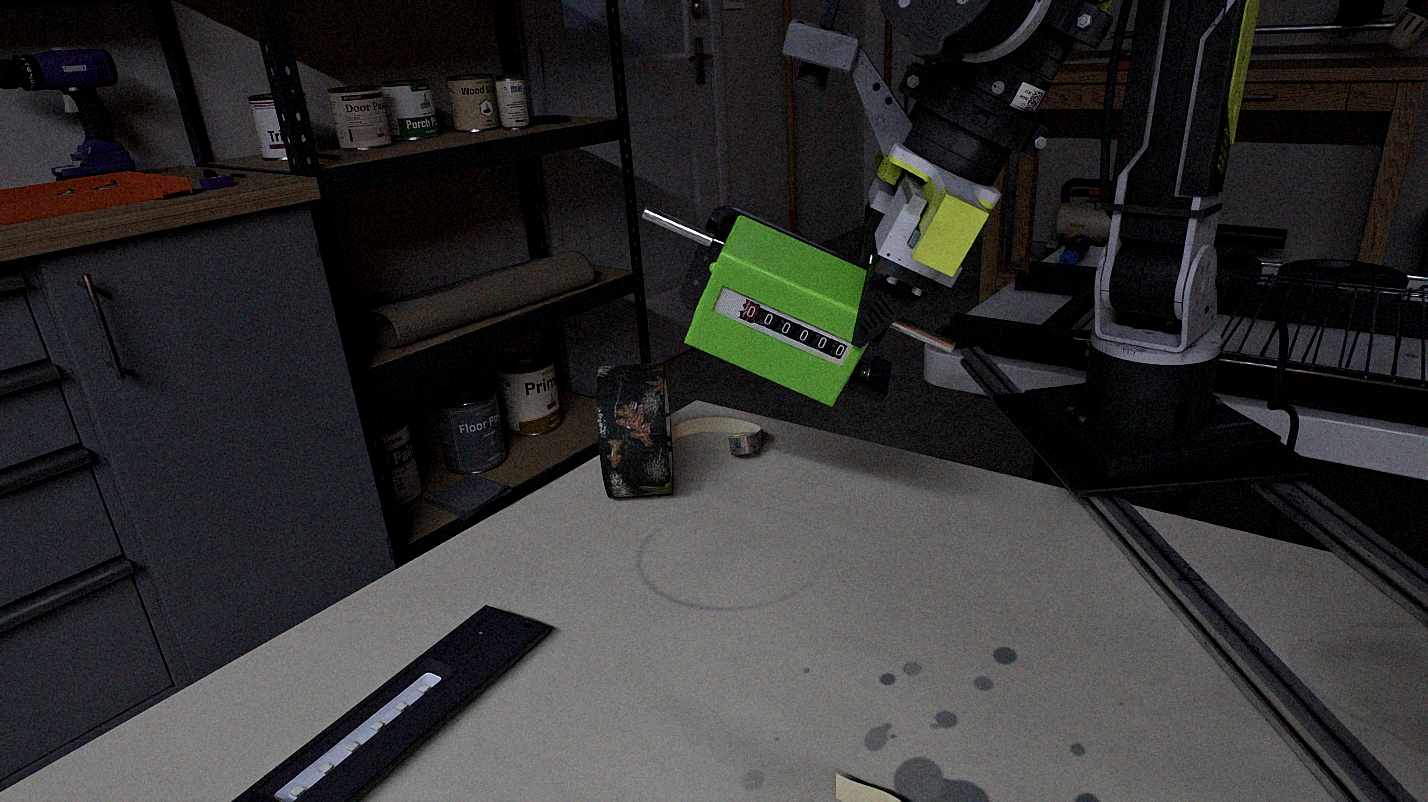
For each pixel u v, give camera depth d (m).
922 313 3.620
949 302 3.734
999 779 0.450
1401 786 0.408
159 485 1.471
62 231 1.273
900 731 0.484
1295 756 0.453
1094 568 0.612
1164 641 0.539
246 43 1.889
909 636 0.556
